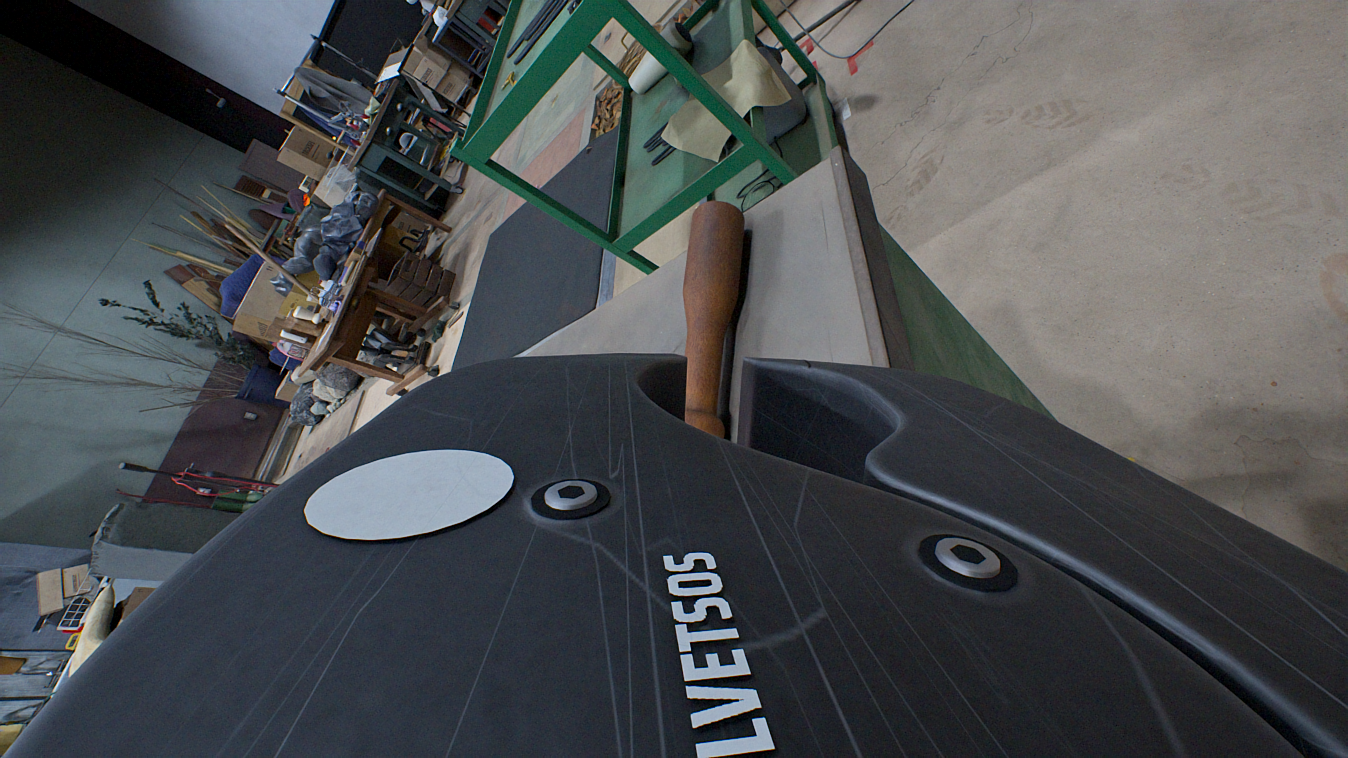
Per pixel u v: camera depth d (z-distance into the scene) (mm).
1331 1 868
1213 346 806
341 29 6661
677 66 853
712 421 247
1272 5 925
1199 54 977
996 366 411
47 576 4612
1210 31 979
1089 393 894
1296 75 863
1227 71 935
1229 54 943
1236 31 949
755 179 1565
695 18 1405
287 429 7051
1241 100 903
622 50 3258
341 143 5870
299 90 5332
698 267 280
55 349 5965
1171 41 1021
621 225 1270
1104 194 999
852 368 79
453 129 5226
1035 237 1059
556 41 818
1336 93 819
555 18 977
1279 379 743
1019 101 1203
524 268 3027
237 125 7820
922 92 1420
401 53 5185
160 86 7288
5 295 5837
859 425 64
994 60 1295
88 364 6112
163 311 6405
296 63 6999
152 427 6312
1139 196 956
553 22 976
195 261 6689
